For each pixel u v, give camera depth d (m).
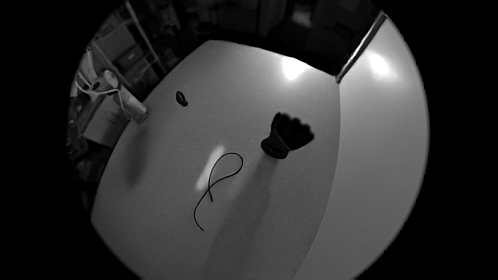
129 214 0.339
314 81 0.688
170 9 1.931
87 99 0.466
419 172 0.093
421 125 0.110
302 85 0.663
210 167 0.465
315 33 1.632
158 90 0.631
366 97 0.381
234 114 0.565
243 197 0.423
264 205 0.412
